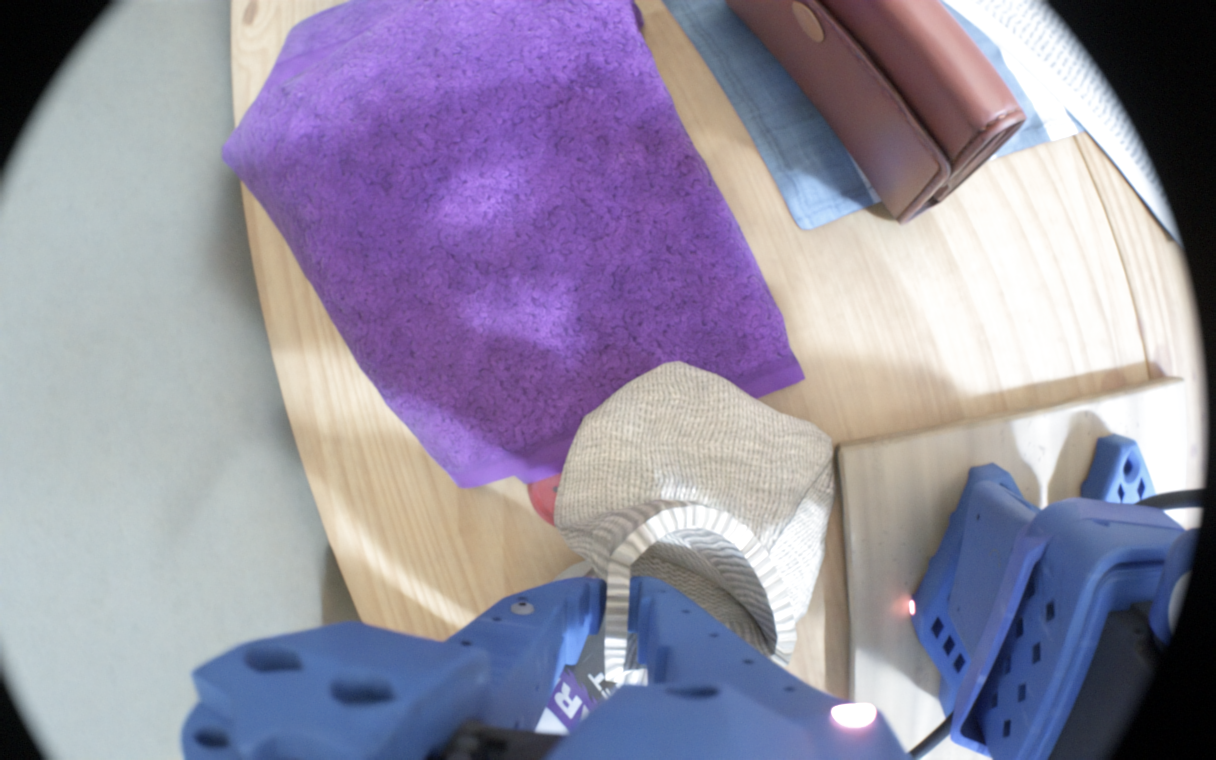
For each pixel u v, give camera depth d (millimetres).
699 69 169
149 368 195
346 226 179
